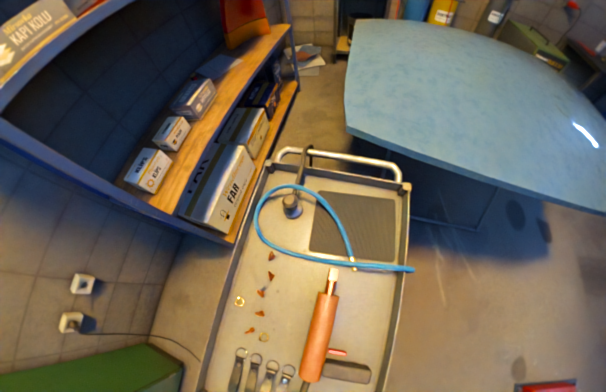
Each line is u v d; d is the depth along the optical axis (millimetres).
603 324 610
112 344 730
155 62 761
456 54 516
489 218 1101
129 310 860
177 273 1174
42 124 383
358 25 744
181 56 902
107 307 722
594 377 491
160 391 674
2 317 274
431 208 1184
